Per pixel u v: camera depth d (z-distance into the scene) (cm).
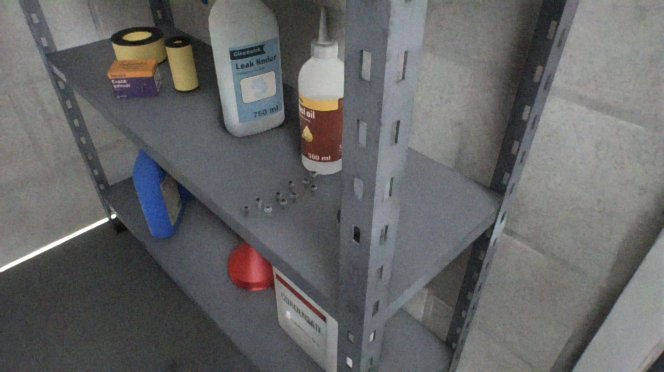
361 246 38.2
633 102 46.7
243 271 95.1
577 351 66.2
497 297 73.4
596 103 49.5
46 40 97.3
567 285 62.5
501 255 68.9
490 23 54.1
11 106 102.6
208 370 96.7
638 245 52.9
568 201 56.9
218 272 99.7
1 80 98.9
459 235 55.6
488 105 59.2
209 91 85.0
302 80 57.1
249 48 64.2
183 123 75.9
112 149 124.4
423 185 63.3
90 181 124.1
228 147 70.4
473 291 70.0
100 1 105.6
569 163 54.6
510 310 72.5
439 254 53.1
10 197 111.3
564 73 50.5
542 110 52.9
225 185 63.0
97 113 117.0
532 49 50.5
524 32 51.7
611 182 51.9
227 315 91.0
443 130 66.5
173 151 69.4
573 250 59.4
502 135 59.6
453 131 65.2
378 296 43.4
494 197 61.3
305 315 75.8
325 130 59.8
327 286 49.3
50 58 96.4
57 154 114.5
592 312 61.4
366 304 42.2
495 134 60.3
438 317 87.3
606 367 62.1
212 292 95.4
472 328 81.3
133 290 113.1
